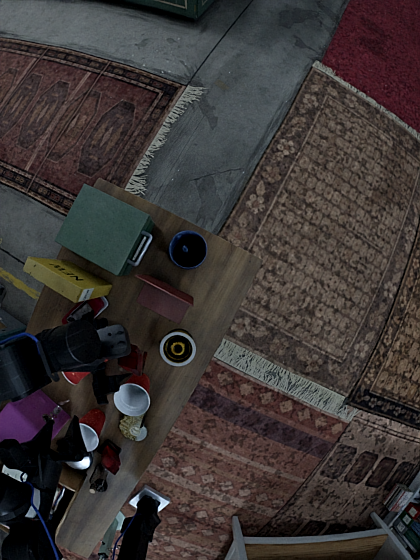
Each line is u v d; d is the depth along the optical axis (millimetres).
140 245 602
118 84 1395
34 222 1387
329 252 1412
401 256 1421
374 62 1429
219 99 1409
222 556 1392
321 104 1417
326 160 1415
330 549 1149
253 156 1411
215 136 1407
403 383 1419
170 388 640
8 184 1381
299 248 1409
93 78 1393
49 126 1387
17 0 1386
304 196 1411
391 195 1423
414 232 1424
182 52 1407
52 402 622
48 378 323
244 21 1416
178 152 1403
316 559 1147
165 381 640
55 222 1390
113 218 543
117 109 1394
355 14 1430
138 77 1398
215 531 1393
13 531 269
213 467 1395
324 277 1411
